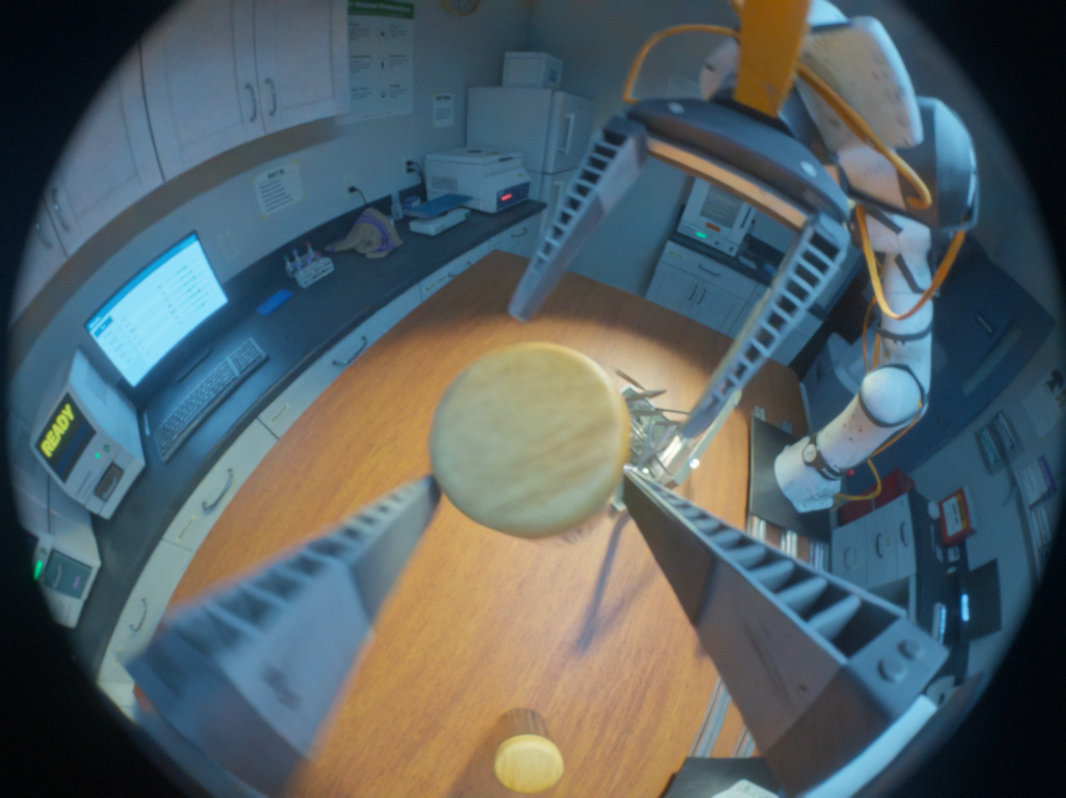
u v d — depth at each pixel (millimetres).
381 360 719
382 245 1046
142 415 437
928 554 526
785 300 95
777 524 510
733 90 80
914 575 537
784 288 101
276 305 769
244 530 403
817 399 1302
